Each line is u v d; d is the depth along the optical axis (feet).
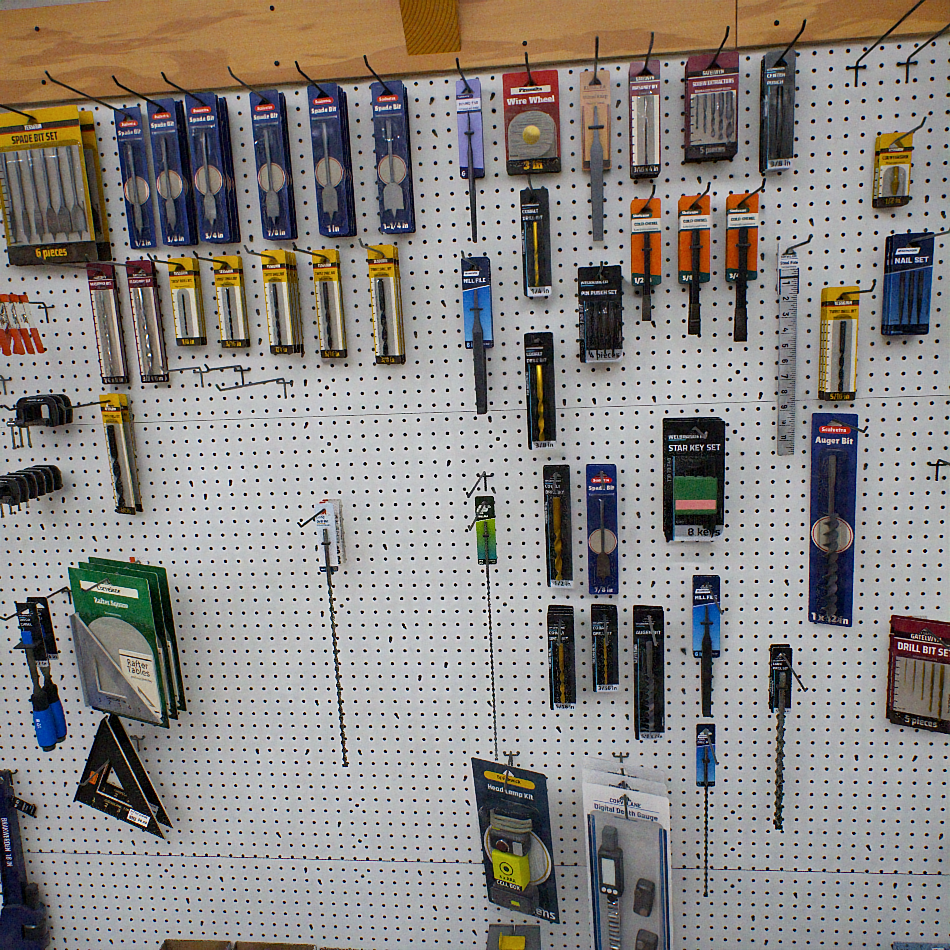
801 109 4.827
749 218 4.825
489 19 4.853
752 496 5.241
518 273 5.150
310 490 5.529
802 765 5.513
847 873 5.612
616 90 4.911
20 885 6.127
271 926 6.142
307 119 5.118
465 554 5.497
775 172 4.900
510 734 5.686
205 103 4.915
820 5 4.665
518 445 5.497
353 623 5.662
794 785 5.543
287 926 6.128
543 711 5.633
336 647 5.705
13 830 6.070
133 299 5.290
